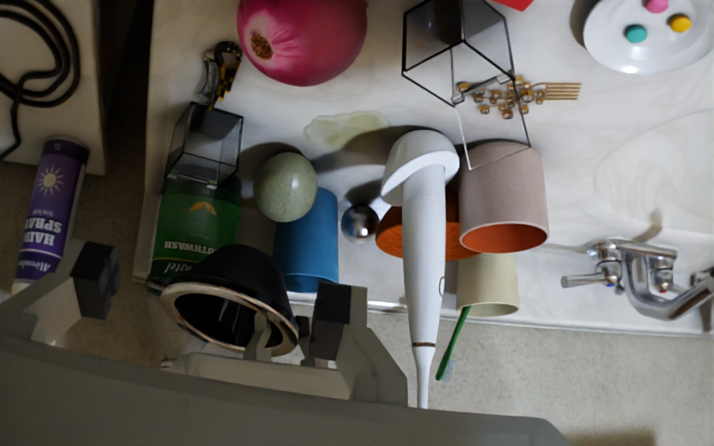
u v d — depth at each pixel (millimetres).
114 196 675
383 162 575
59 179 564
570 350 799
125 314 635
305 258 595
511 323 776
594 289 818
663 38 368
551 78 434
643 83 427
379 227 604
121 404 126
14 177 640
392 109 488
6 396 119
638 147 710
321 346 176
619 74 420
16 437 113
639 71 395
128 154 697
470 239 554
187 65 436
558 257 807
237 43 412
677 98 440
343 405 138
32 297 152
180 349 642
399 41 406
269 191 534
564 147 530
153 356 630
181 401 130
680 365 857
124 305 638
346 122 509
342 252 717
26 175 646
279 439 128
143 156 703
